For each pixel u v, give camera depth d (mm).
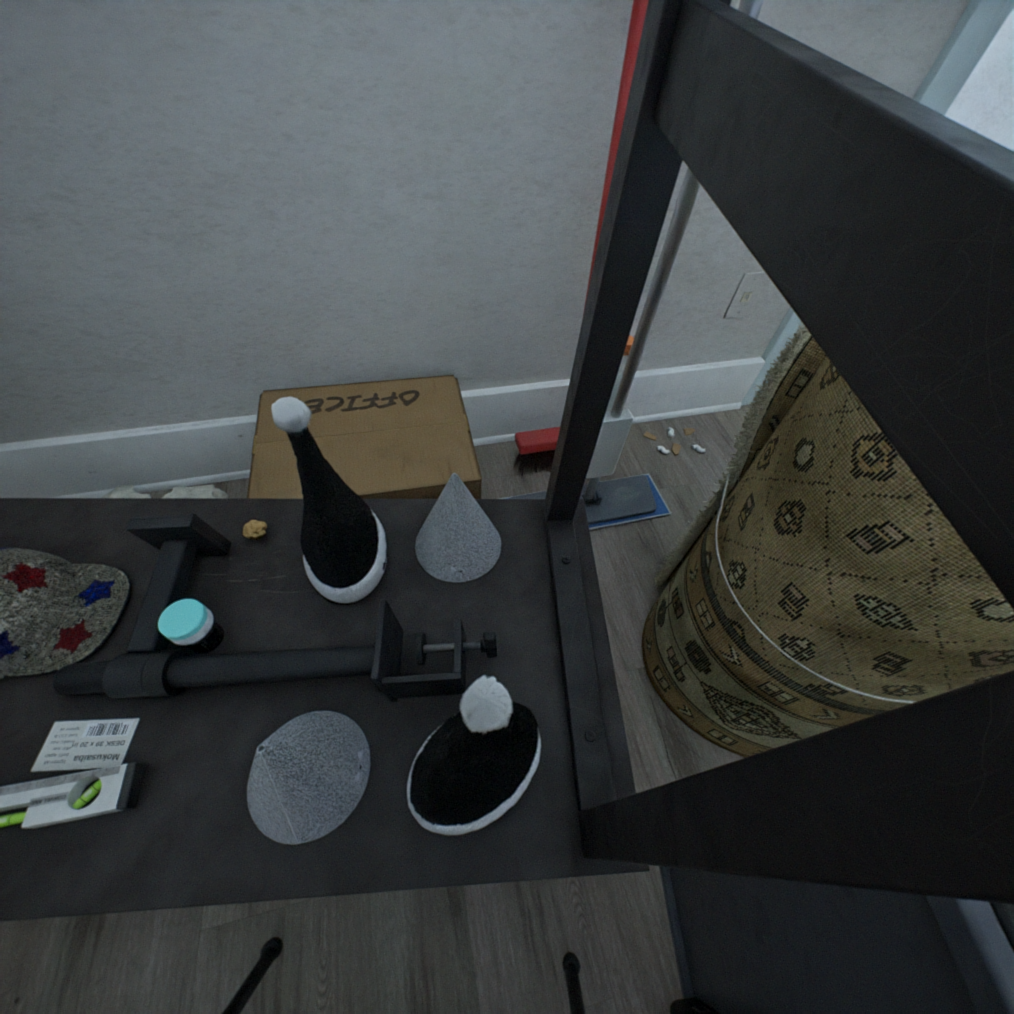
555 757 546
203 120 636
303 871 467
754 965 461
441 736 446
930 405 128
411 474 854
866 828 137
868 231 148
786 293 186
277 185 715
